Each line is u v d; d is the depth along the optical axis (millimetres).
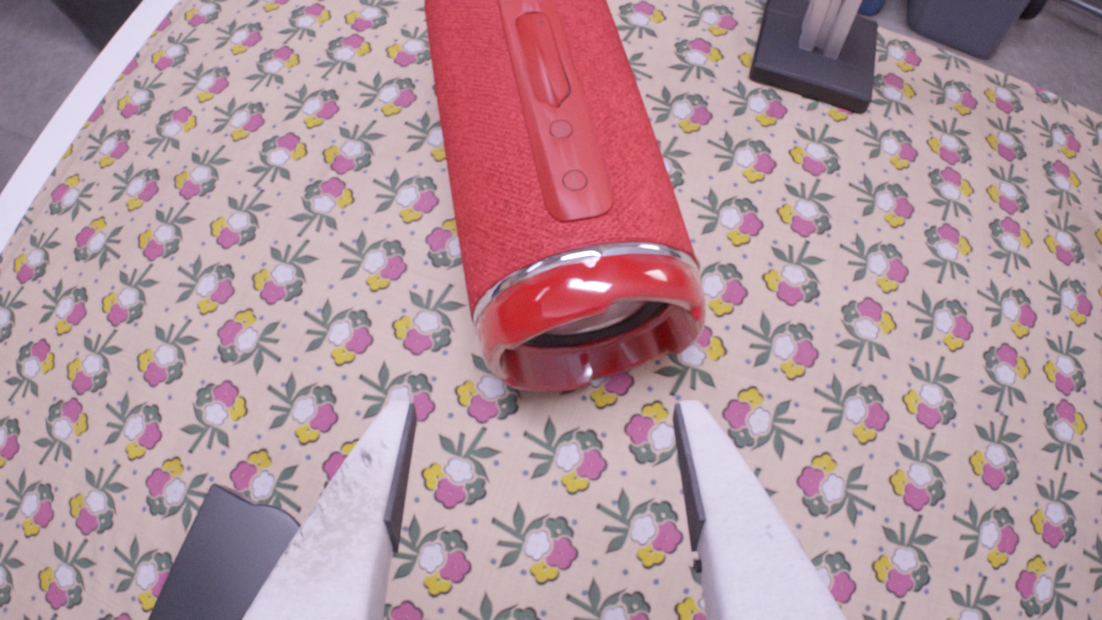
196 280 285
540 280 200
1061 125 318
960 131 314
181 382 266
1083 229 291
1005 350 266
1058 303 275
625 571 236
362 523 120
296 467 252
